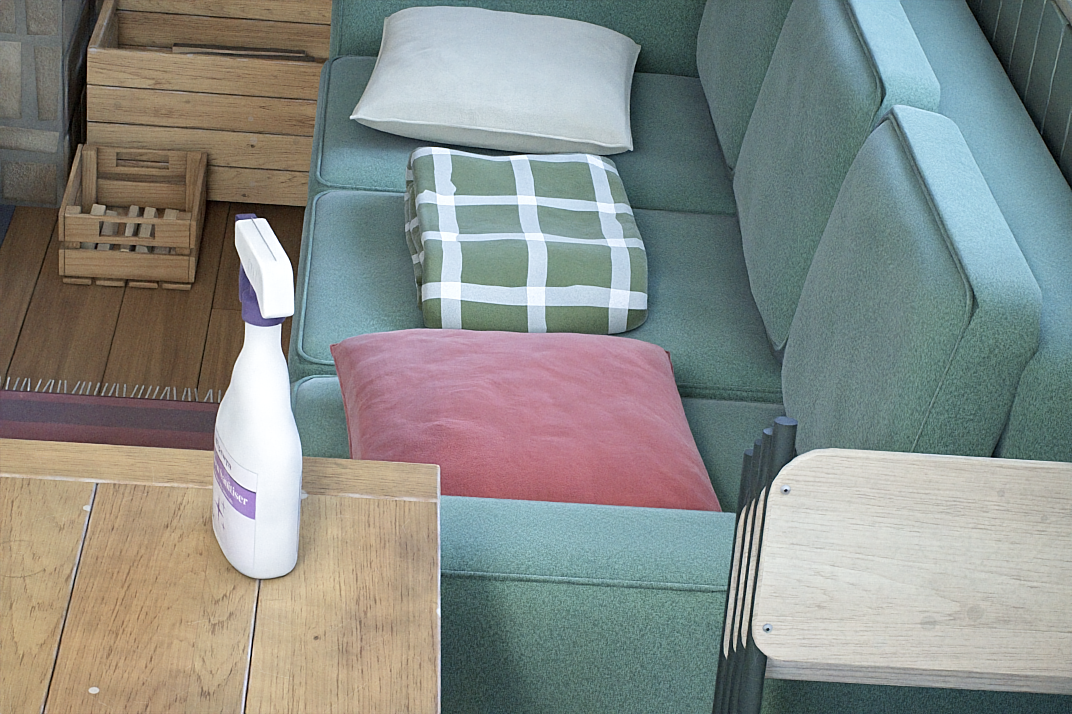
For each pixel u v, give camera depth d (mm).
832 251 2592
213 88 3972
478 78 3327
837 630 1866
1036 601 1864
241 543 1805
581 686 2204
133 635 1743
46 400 3490
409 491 1950
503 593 2160
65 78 3973
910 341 2296
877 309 2413
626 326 2882
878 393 2353
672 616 2171
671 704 2215
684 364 2867
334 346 2709
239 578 1819
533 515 2229
